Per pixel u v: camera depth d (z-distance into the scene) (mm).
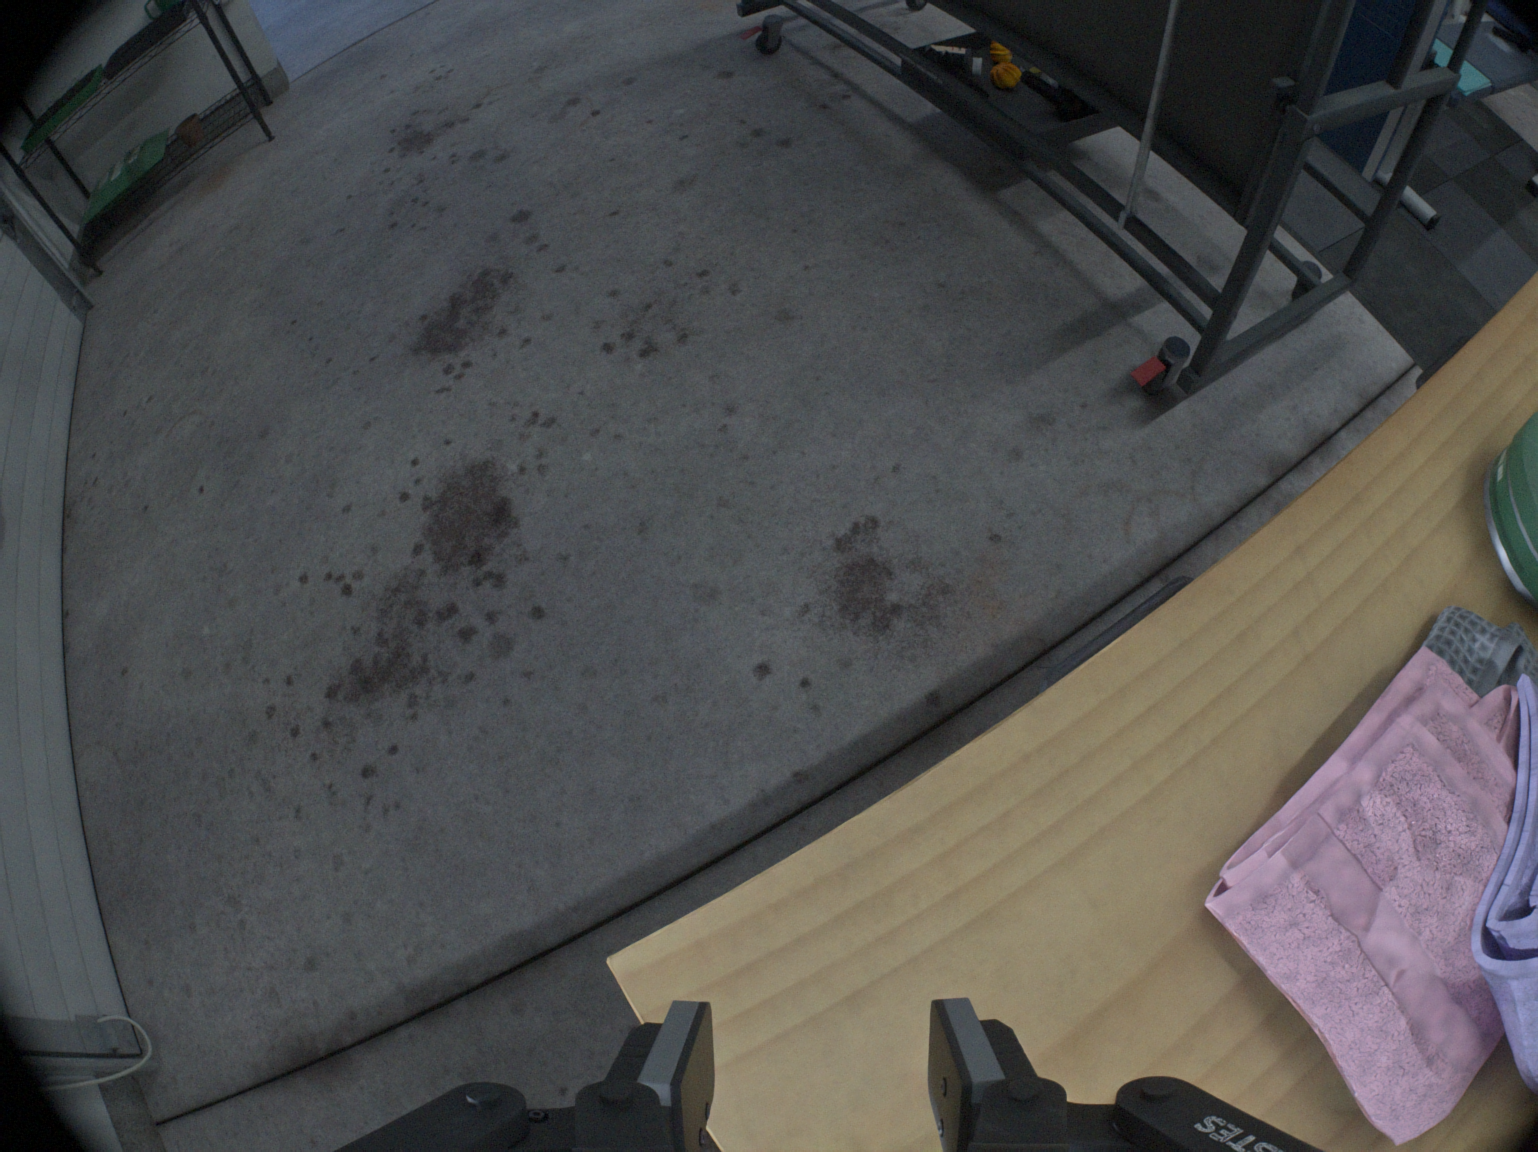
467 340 1571
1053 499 1313
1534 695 235
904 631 1242
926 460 1360
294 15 2787
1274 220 887
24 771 1049
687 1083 108
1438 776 232
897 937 285
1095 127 1474
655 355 1500
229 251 1881
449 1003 1052
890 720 1188
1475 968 204
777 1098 262
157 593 1398
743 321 1517
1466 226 1570
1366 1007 214
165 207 2117
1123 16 956
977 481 1337
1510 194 1646
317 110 2182
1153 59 966
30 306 1541
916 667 1218
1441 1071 195
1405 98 782
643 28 2086
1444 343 1400
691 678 1238
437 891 1123
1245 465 1313
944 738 1170
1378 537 332
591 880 1121
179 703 1286
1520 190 1659
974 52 1649
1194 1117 80
